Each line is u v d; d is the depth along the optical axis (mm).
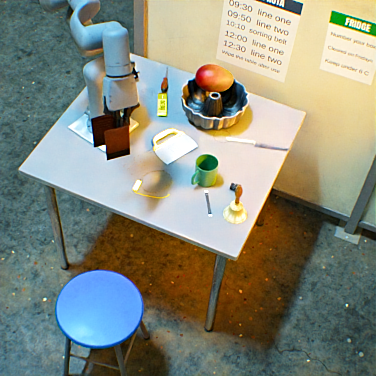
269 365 2621
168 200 2215
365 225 2967
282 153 2379
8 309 2712
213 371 2593
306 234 3046
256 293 2834
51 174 2258
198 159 2232
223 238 2129
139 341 2660
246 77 2621
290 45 2403
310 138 2723
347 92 2453
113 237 2978
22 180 3156
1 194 3095
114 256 2914
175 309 2764
